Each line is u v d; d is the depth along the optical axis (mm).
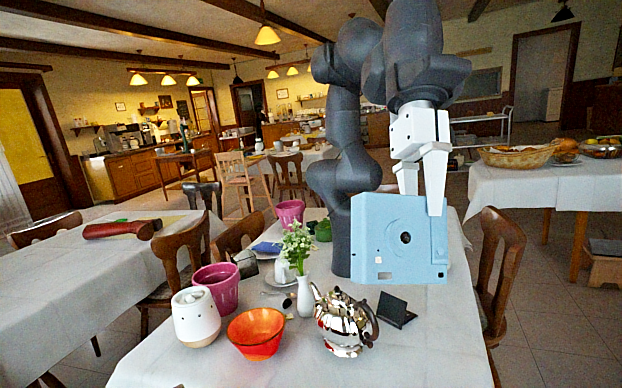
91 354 2116
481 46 7530
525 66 9257
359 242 435
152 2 3957
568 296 2048
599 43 6889
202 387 753
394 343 802
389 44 508
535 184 1910
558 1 6857
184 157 5493
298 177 3758
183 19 4774
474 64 7688
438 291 978
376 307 945
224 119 10350
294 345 840
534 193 1924
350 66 786
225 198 5569
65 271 1500
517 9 7116
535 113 9542
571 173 1894
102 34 4979
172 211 2255
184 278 1882
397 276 431
